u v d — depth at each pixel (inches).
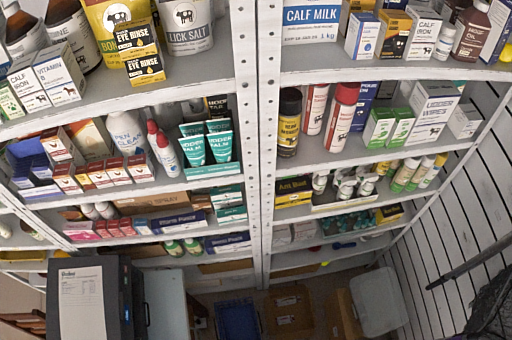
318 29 21.88
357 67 21.19
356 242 63.94
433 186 43.36
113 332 33.27
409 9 19.40
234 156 31.45
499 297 26.19
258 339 67.96
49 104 19.37
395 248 64.18
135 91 19.91
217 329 69.52
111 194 29.29
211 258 50.05
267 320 68.53
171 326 43.71
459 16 20.15
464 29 20.06
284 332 68.99
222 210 38.90
